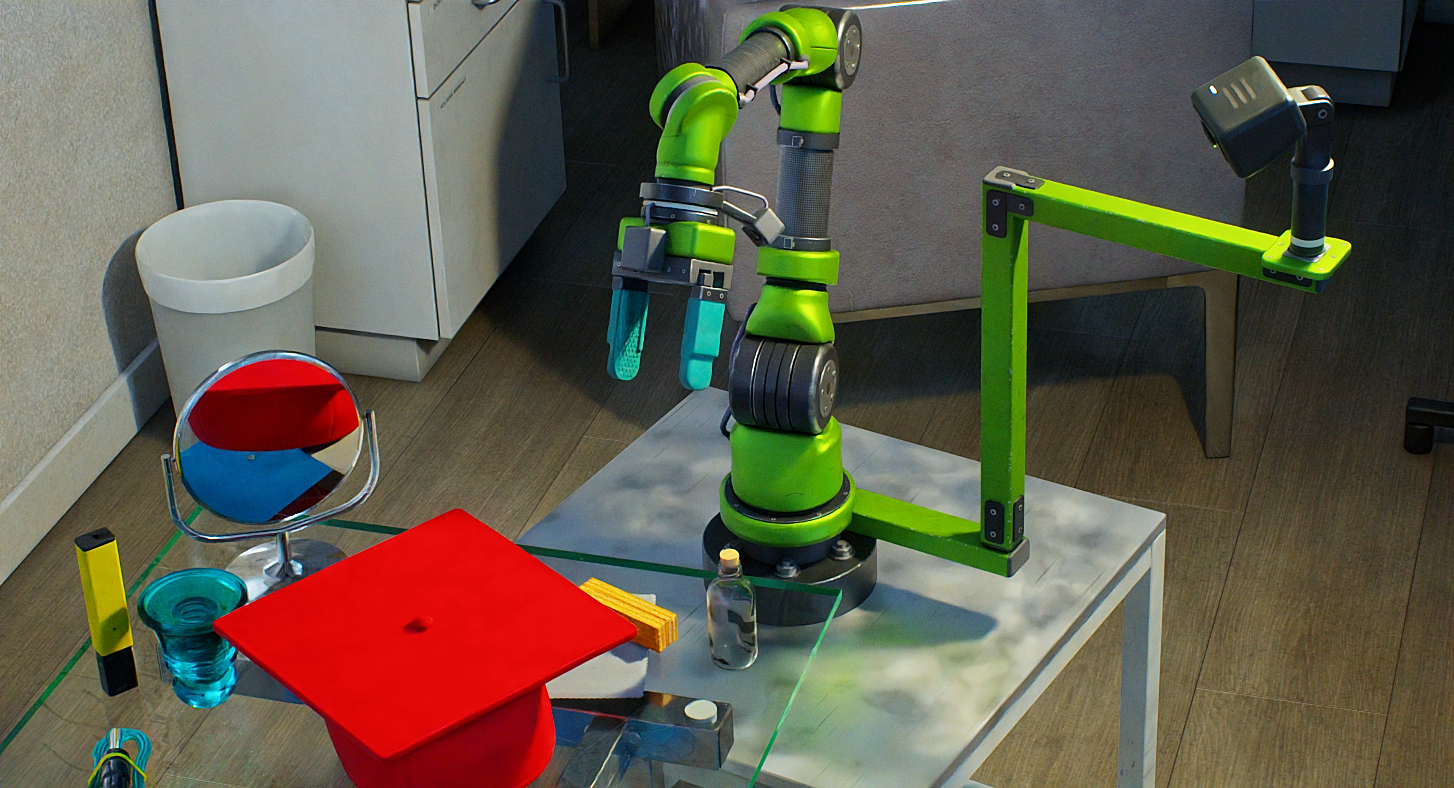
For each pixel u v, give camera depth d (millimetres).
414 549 2407
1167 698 3623
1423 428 4061
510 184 4450
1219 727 3569
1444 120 4995
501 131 4388
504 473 4128
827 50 2692
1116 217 2527
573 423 4238
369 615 2328
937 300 3888
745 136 3725
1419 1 5348
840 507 2822
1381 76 5023
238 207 4207
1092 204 2541
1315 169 2399
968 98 3746
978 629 2814
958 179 3798
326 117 4163
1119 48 3747
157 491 4120
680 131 2451
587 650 2275
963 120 3759
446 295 4254
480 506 4057
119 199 4155
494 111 4351
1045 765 3518
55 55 3936
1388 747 3523
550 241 4728
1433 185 4788
